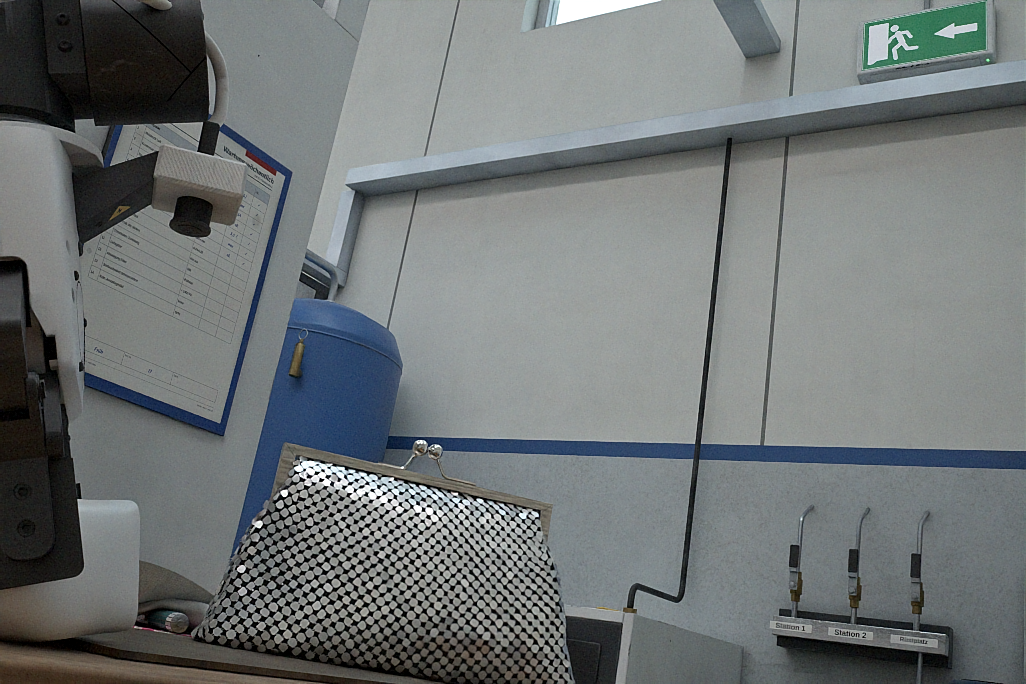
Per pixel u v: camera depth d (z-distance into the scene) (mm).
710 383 2467
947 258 2265
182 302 997
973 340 2169
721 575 2278
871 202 2413
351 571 617
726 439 2391
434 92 3398
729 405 2419
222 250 1044
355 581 615
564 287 2809
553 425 2664
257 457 2460
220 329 1038
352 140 3536
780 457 2305
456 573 643
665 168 2774
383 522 640
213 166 400
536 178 3012
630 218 2775
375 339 2654
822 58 2633
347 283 3283
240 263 1065
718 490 2355
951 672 1961
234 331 1054
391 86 3531
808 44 2672
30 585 324
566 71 3107
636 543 2417
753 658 2173
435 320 3020
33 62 376
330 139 1200
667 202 2729
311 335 2563
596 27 3108
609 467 2530
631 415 2551
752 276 2511
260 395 1090
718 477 2367
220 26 1056
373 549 630
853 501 2182
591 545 2478
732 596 2247
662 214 2723
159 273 974
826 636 2019
